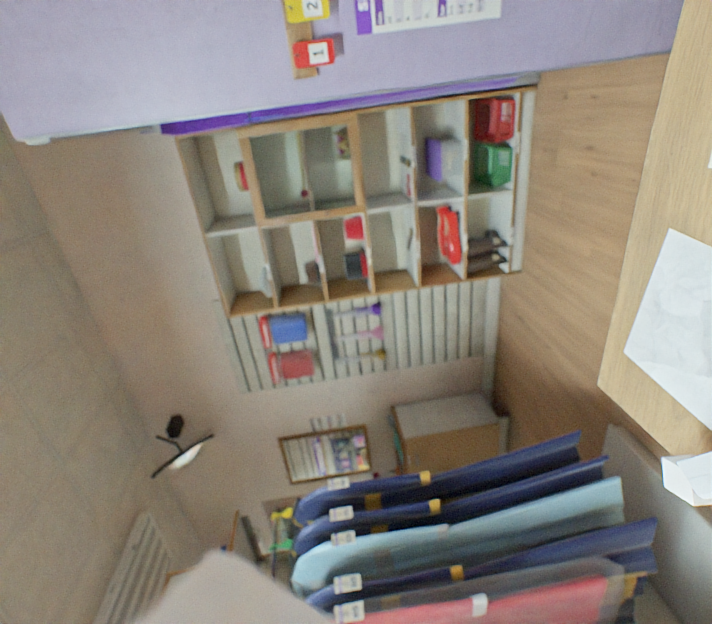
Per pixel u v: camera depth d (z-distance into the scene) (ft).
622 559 4.370
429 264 9.225
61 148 7.421
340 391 10.615
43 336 7.401
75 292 8.505
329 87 3.808
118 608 8.083
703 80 1.139
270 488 11.974
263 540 12.976
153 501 10.386
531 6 3.688
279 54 3.646
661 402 1.454
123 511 9.046
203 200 7.550
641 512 5.573
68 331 8.100
